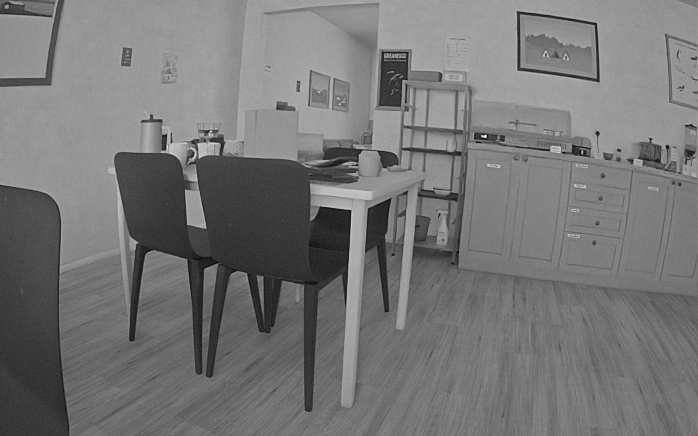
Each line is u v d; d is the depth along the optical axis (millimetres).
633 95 2705
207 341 1757
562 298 2445
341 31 6063
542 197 2679
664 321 1966
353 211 1243
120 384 1309
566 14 2797
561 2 2789
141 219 1474
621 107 2770
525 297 2472
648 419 1114
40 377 515
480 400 1416
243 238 1307
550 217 2678
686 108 2505
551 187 2645
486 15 3056
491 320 2140
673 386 1282
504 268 2903
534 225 2729
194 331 1491
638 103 2699
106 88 2477
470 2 3081
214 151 1528
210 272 2647
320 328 1995
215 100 3680
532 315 2195
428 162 3456
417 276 2828
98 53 2327
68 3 1939
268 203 1232
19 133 1845
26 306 531
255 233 1283
